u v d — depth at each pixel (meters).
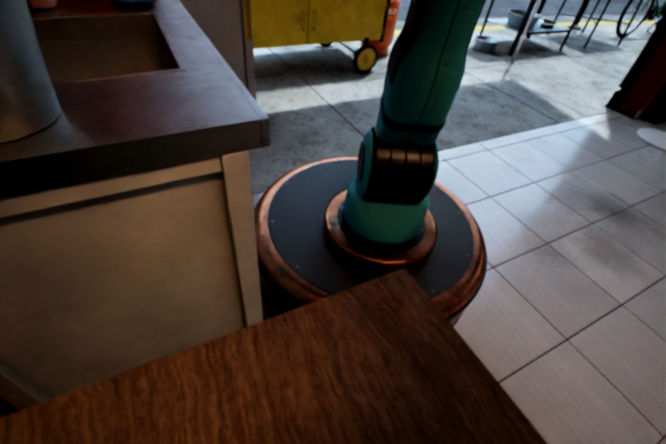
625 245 1.508
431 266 0.752
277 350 0.162
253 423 0.139
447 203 0.916
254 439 0.135
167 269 0.469
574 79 3.105
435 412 0.147
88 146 0.307
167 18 0.619
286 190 0.906
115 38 0.636
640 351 1.127
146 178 0.354
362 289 0.191
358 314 0.180
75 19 0.591
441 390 0.154
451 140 2.076
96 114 0.349
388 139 0.596
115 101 0.372
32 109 0.305
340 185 0.938
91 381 0.559
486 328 1.153
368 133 0.646
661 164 2.075
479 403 0.151
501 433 0.142
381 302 0.186
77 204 0.351
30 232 0.348
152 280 0.470
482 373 0.160
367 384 0.154
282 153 1.832
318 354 0.162
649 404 0.999
